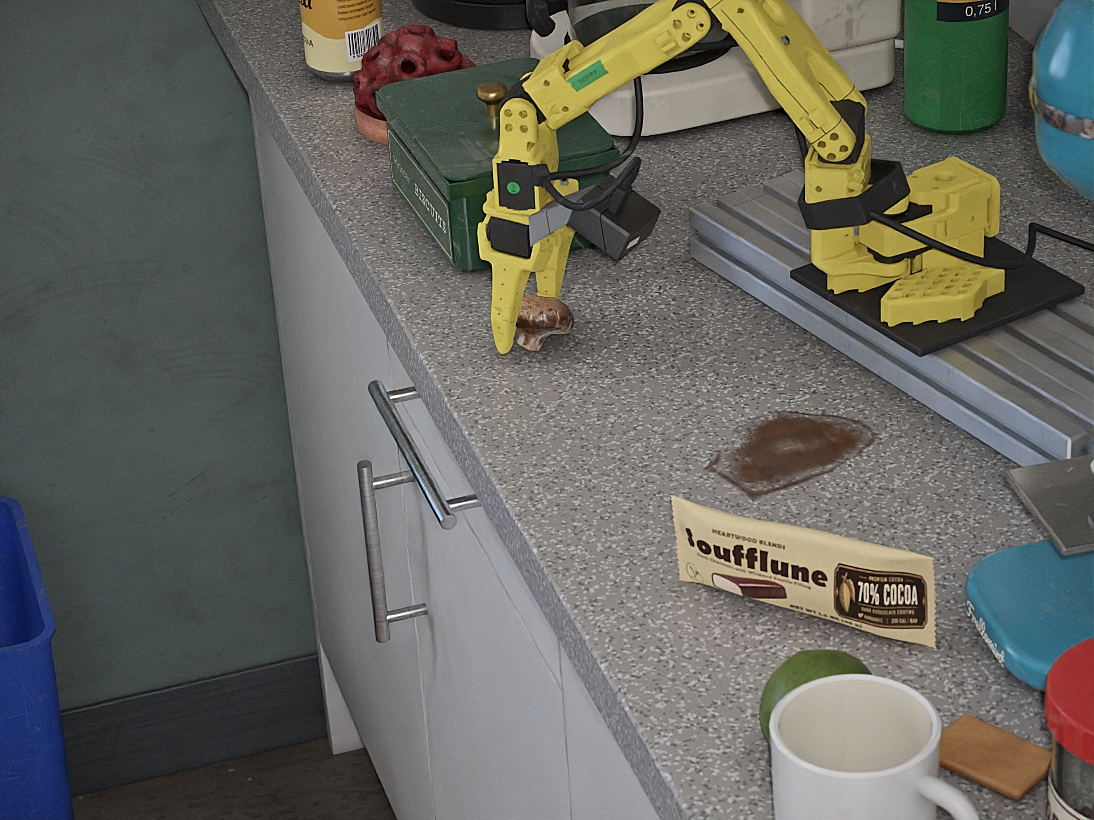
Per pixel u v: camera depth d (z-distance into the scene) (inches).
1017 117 83.23
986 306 69.52
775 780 52.40
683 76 83.23
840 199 67.92
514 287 71.22
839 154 67.26
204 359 107.65
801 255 73.46
